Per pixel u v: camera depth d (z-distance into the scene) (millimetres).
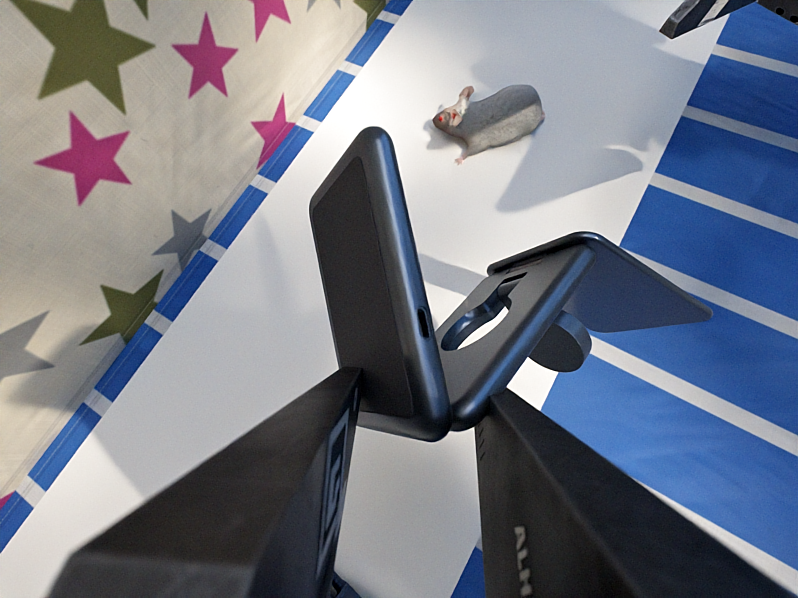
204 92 263
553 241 163
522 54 344
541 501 68
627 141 305
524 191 302
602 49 336
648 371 253
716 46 326
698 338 256
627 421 245
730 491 227
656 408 245
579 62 334
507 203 300
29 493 275
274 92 315
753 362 247
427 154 323
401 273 108
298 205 322
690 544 50
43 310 237
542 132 317
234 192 327
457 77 345
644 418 244
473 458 247
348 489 249
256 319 294
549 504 64
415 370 106
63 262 234
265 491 54
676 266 272
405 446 253
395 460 252
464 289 282
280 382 277
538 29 351
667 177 294
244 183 332
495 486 98
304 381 275
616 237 281
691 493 229
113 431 279
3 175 192
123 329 293
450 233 298
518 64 341
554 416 251
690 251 274
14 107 184
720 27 329
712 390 245
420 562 232
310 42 324
